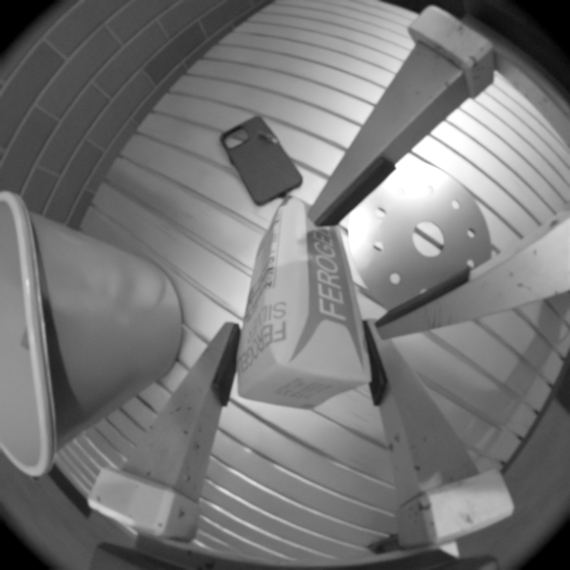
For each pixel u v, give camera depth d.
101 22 0.188
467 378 0.280
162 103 0.366
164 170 0.353
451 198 0.293
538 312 0.265
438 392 0.287
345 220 0.313
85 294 0.153
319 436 0.305
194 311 0.334
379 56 0.316
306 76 0.331
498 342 0.276
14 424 0.138
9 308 0.196
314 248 0.092
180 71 0.435
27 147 0.242
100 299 0.170
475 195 0.291
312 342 0.063
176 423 0.053
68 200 0.406
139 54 0.313
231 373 0.080
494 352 0.276
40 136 0.255
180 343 0.335
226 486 0.318
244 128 0.323
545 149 0.264
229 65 0.352
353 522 0.296
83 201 0.448
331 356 0.065
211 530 0.317
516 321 0.272
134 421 0.348
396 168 0.064
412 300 0.066
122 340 0.191
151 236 0.349
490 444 0.265
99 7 0.158
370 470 0.292
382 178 0.066
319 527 0.294
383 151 0.055
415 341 0.295
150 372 0.253
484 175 0.294
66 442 0.125
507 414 0.264
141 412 0.341
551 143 0.260
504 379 0.270
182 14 0.299
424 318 0.058
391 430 0.056
